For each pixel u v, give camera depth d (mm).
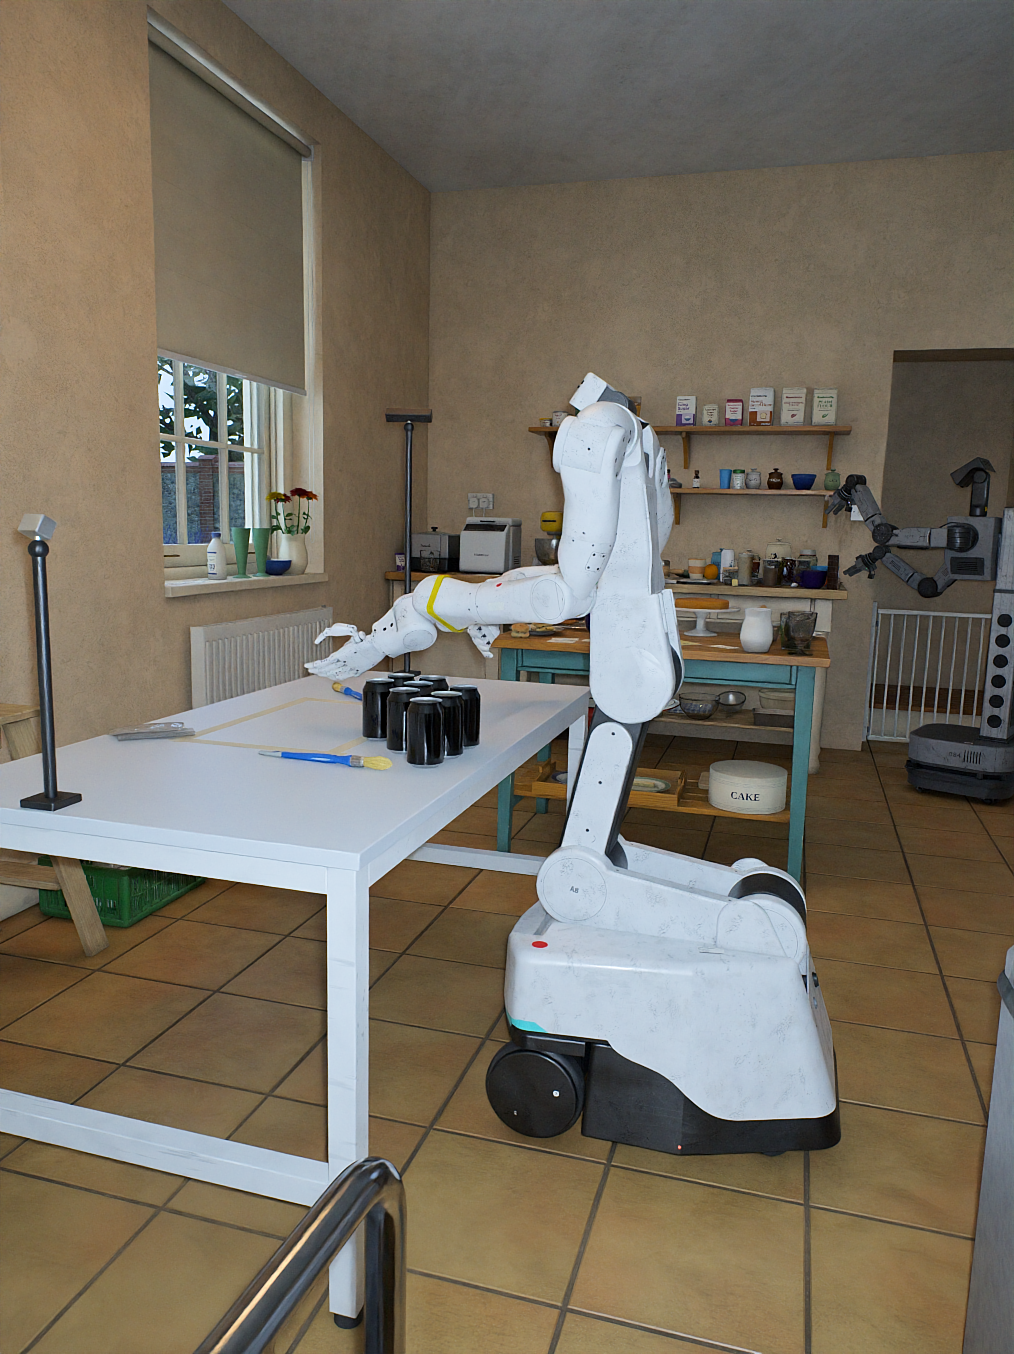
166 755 1755
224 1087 1970
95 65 2891
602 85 4046
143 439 3214
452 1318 1412
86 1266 1491
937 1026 2288
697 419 5185
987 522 4101
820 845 3595
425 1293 1456
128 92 3034
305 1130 1838
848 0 3354
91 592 3026
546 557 5083
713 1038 1708
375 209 4758
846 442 4997
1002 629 4170
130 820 1375
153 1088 1961
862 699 5155
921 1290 1486
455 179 5192
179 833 1336
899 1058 2144
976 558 4146
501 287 5375
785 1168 1763
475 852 2755
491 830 3673
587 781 1880
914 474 6045
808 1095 1719
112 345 3042
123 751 1777
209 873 1343
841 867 3362
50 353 2797
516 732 2026
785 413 4905
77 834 1399
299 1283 578
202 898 2946
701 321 5109
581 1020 1734
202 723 2036
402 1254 720
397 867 3252
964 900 3086
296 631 4089
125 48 3008
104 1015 2242
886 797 4282
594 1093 1738
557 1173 1734
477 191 5336
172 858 1357
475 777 1702
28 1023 2198
